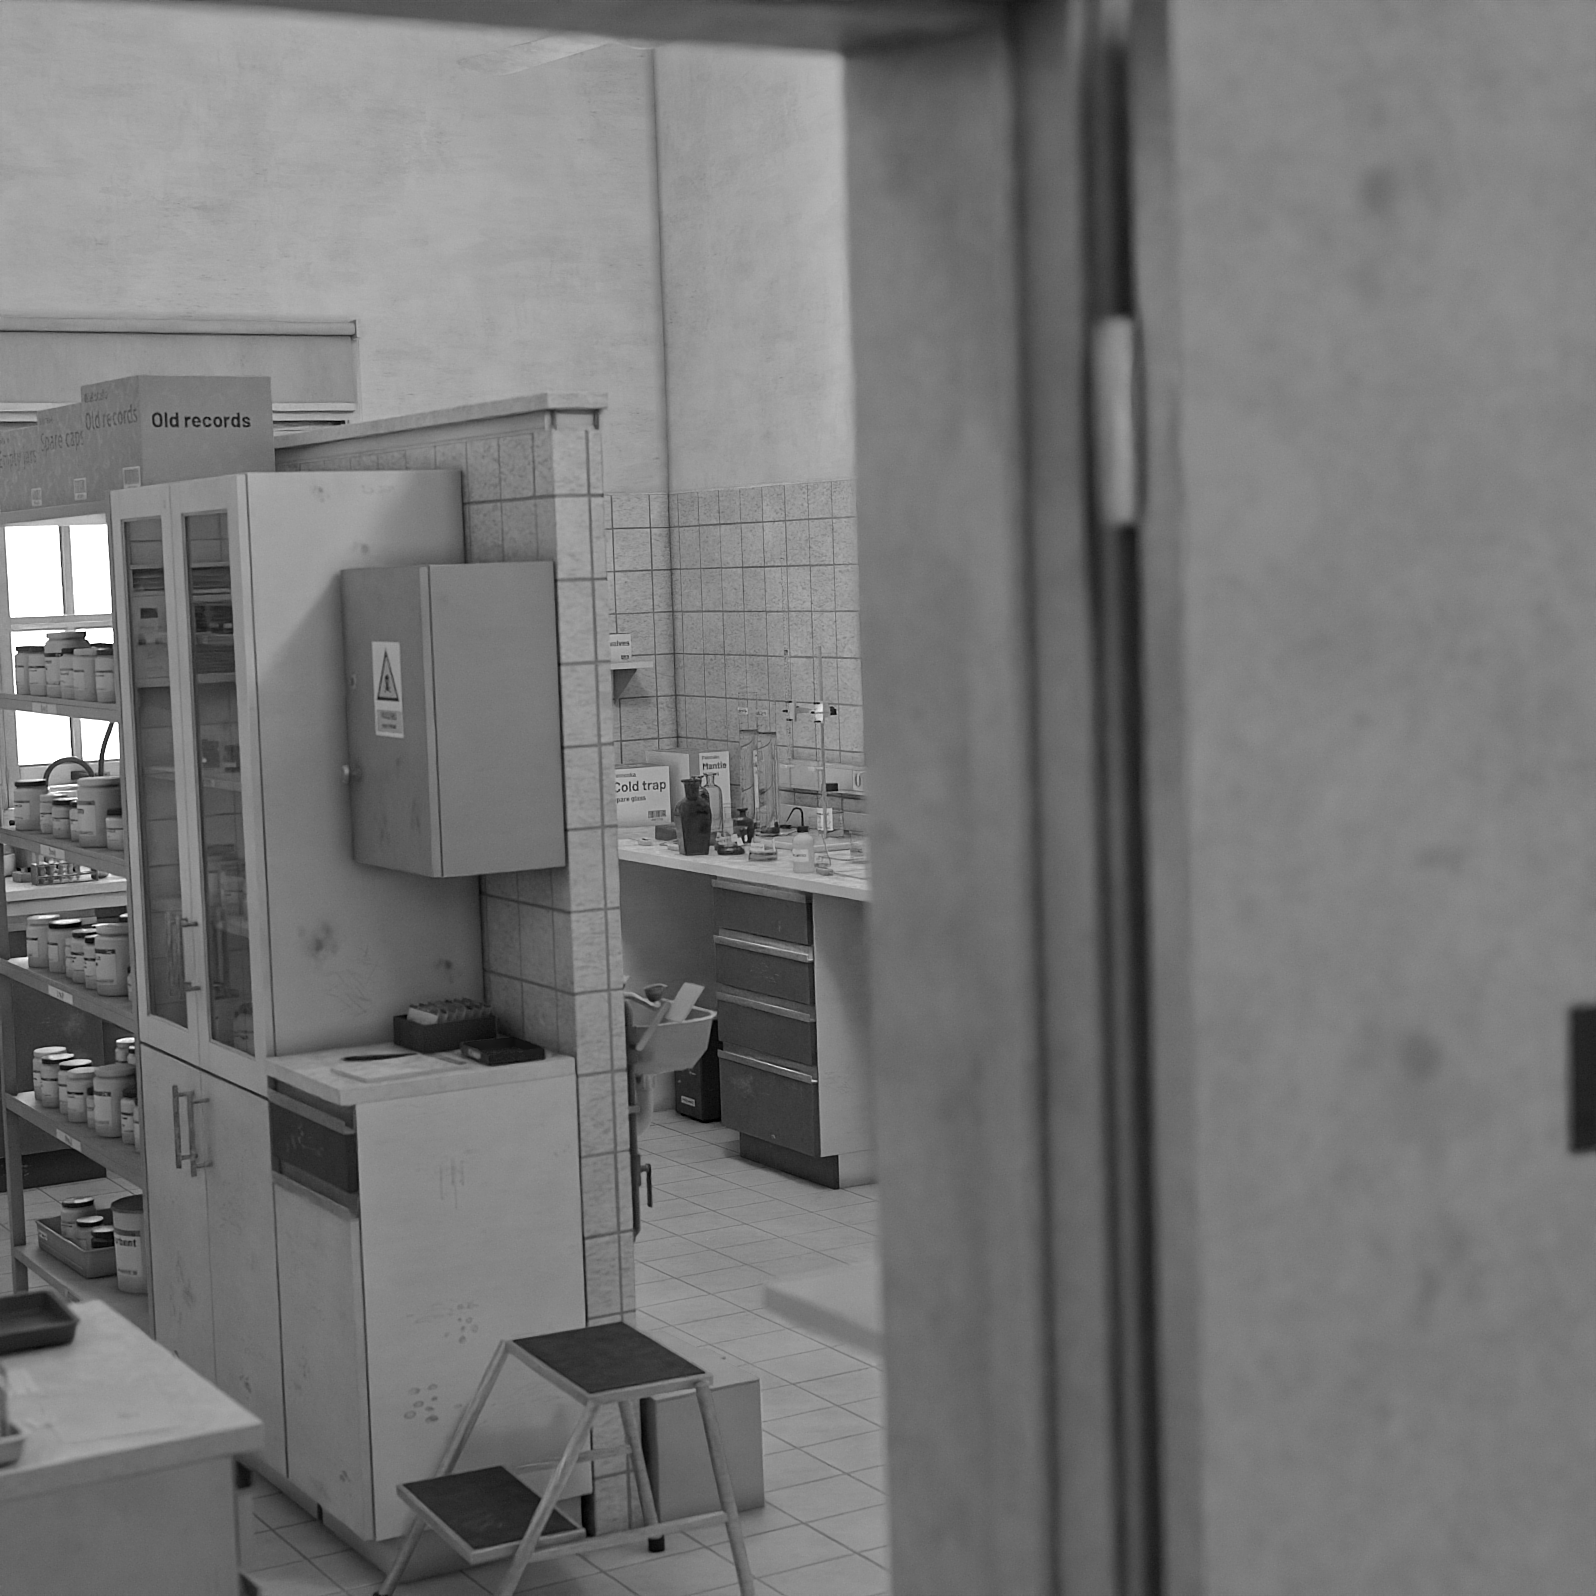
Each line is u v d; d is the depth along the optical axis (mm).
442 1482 4707
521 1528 4469
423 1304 4819
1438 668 1237
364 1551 4968
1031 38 1273
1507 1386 1276
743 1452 5134
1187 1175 1219
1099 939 1282
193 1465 2846
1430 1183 1254
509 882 5147
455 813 4804
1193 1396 1226
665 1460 5050
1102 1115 1289
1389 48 1207
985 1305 1383
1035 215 1280
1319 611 1213
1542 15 1233
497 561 5090
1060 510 1280
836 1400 5801
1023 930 1316
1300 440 1204
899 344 1389
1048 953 1314
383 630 4906
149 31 8673
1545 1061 1272
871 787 1443
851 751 8746
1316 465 1208
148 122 8687
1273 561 1203
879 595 1422
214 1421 2888
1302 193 1196
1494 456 1240
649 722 9707
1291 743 1213
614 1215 5001
